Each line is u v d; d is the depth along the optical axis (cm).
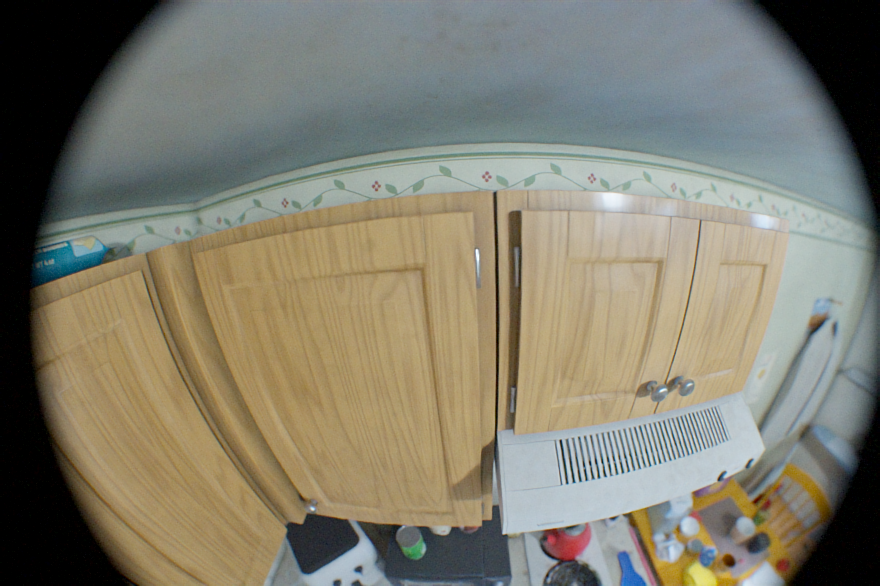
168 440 27.2
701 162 50.2
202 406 36.9
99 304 18.3
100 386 17.4
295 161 48.2
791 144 20.9
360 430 42.3
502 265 33.7
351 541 63.6
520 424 41.0
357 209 31.2
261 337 36.1
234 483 38.6
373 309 34.1
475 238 32.5
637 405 40.0
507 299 35.3
